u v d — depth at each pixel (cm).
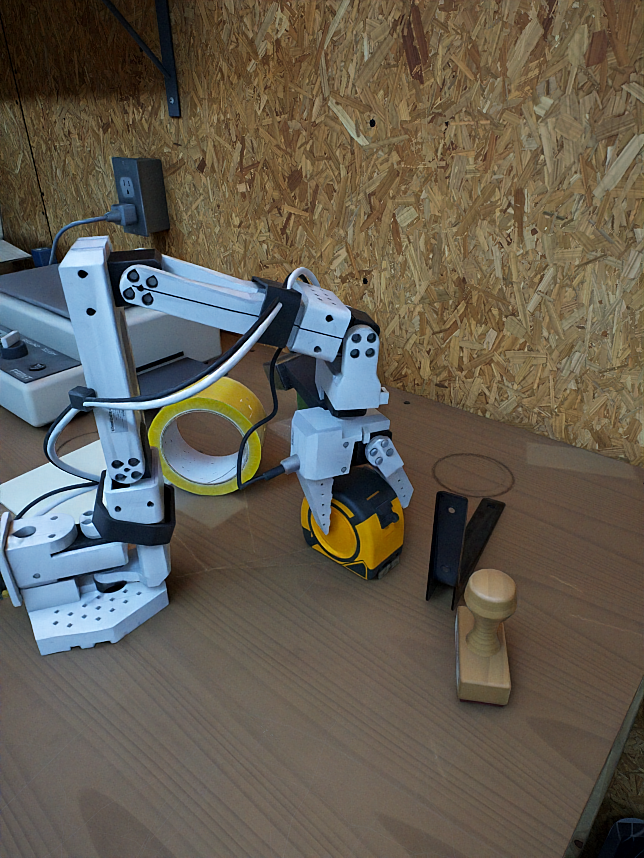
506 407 67.0
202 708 36.4
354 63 63.2
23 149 115.9
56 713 36.2
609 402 59.1
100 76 91.9
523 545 49.2
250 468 54.2
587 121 51.0
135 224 92.6
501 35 52.9
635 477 57.7
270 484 57.5
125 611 41.3
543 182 55.3
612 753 64.2
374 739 34.4
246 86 73.9
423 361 72.2
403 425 67.5
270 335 34.7
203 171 84.8
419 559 47.8
